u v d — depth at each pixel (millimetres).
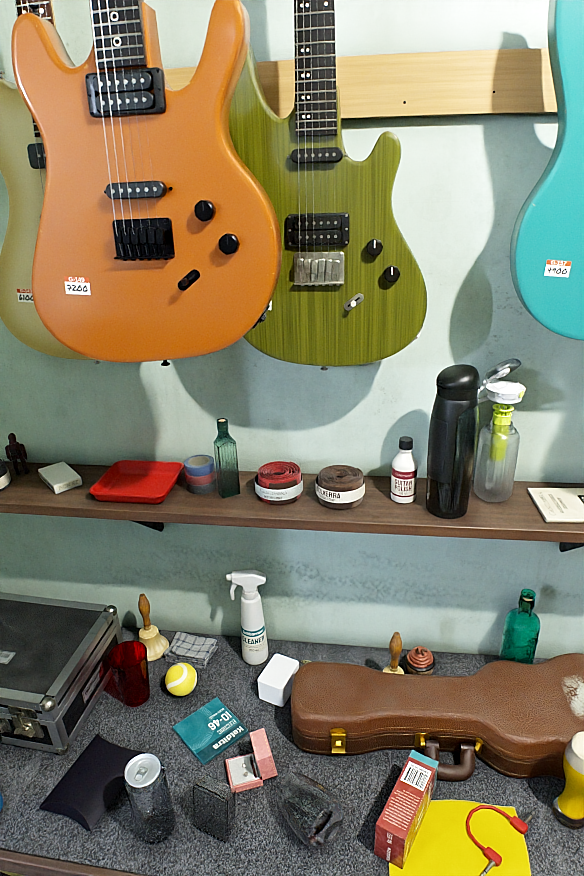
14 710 1019
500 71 795
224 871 860
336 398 1062
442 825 915
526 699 1018
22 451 1139
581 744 846
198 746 1062
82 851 890
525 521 947
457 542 1154
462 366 888
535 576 1162
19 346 1109
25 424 1183
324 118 746
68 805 934
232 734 1085
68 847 896
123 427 1152
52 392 1142
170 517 1013
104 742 1048
